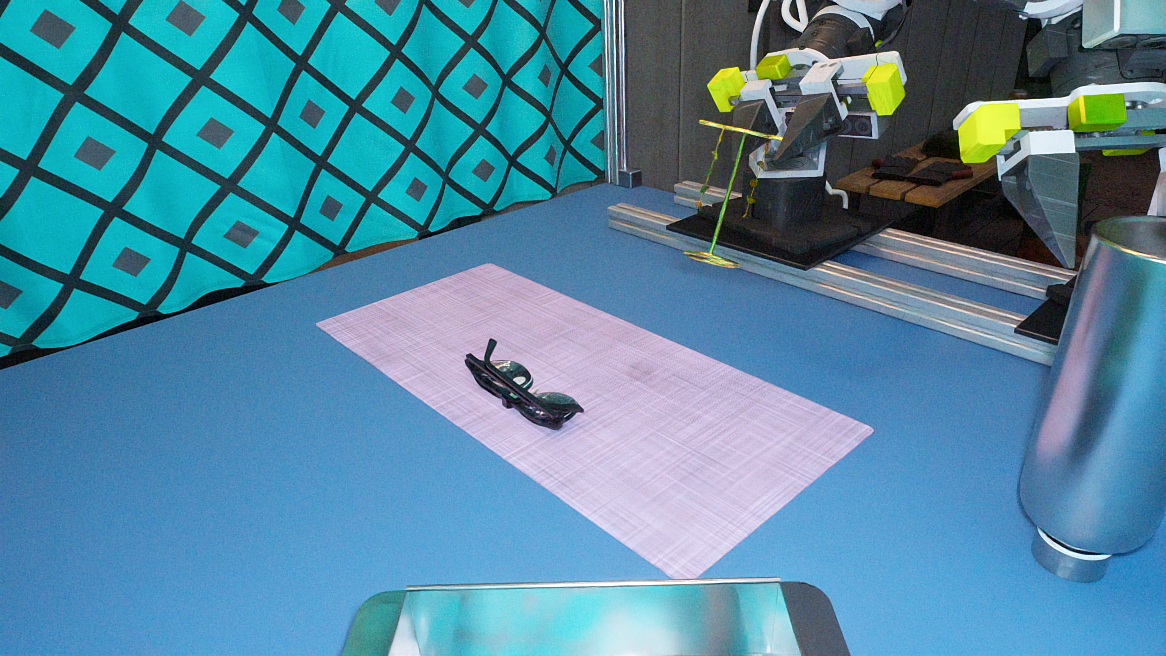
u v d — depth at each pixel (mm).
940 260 878
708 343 749
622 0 1131
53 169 750
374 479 576
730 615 407
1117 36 367
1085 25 382
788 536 504
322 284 921
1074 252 404
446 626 413
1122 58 401
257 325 825
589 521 525
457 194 1117
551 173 1183
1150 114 410
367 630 377
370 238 1032
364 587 478
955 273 864
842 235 883
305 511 546
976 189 3331
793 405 642
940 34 2600
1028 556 480
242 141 856
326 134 944
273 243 914
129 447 626
